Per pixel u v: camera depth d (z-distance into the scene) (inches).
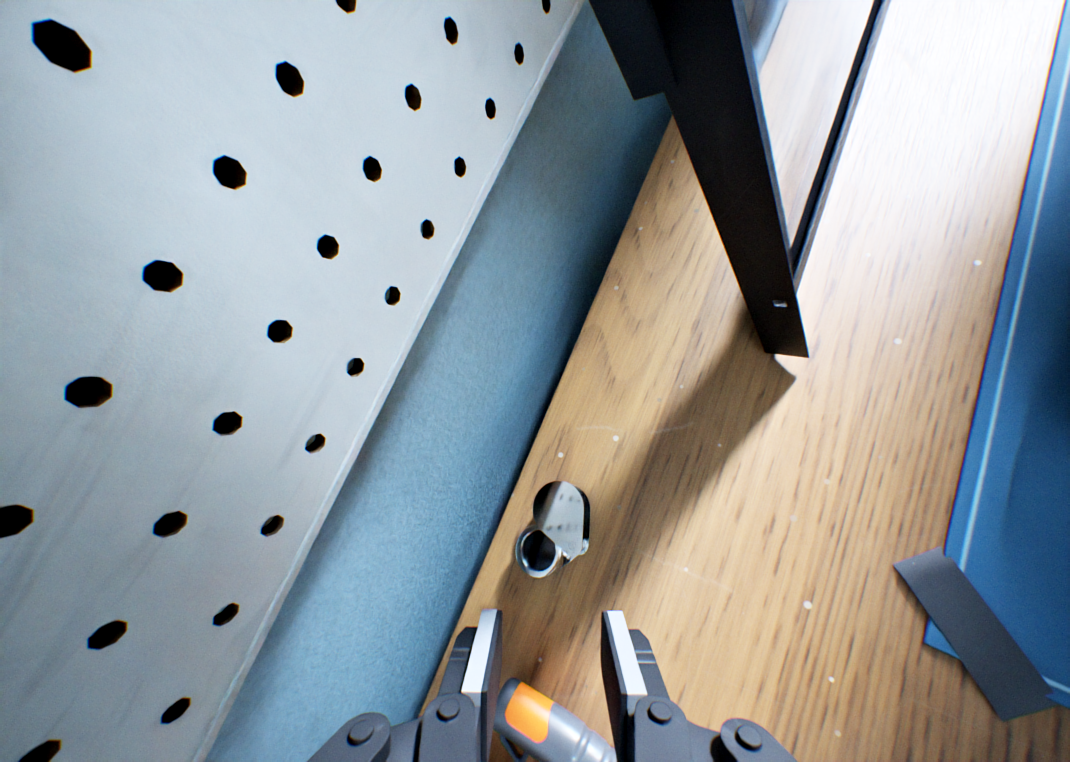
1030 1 8.75
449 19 4.78
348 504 6.72
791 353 7.92
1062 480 6.17
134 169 2.91
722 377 8.48
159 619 3.88
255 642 4.82
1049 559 5.95
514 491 9.30
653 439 8.57
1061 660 5.61
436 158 5.13
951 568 6.28
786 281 5.99
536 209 8.94
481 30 5.17
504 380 9.80
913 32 9.47
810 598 6.83
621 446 8.76
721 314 8.92
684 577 7.57
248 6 3.19
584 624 7.90
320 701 7.47
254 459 4.23
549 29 6.25
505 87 5.80
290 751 7.17
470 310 7.99
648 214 10.43
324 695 7.51
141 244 3.05
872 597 6.56
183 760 4.50
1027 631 5.80
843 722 6.22
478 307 8.17
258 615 4.79
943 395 7.08
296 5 3.45
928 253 7.88
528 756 7.52
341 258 4.43
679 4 3.32
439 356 7.59
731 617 7.12
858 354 7.74
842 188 8.88
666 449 8.41
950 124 8.51
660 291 9.61
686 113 4.17
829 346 7.96
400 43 4.31
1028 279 7.12
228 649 4.58
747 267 6.05
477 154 5.71
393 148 4.59
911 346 7.48
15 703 3.17
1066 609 5.74
